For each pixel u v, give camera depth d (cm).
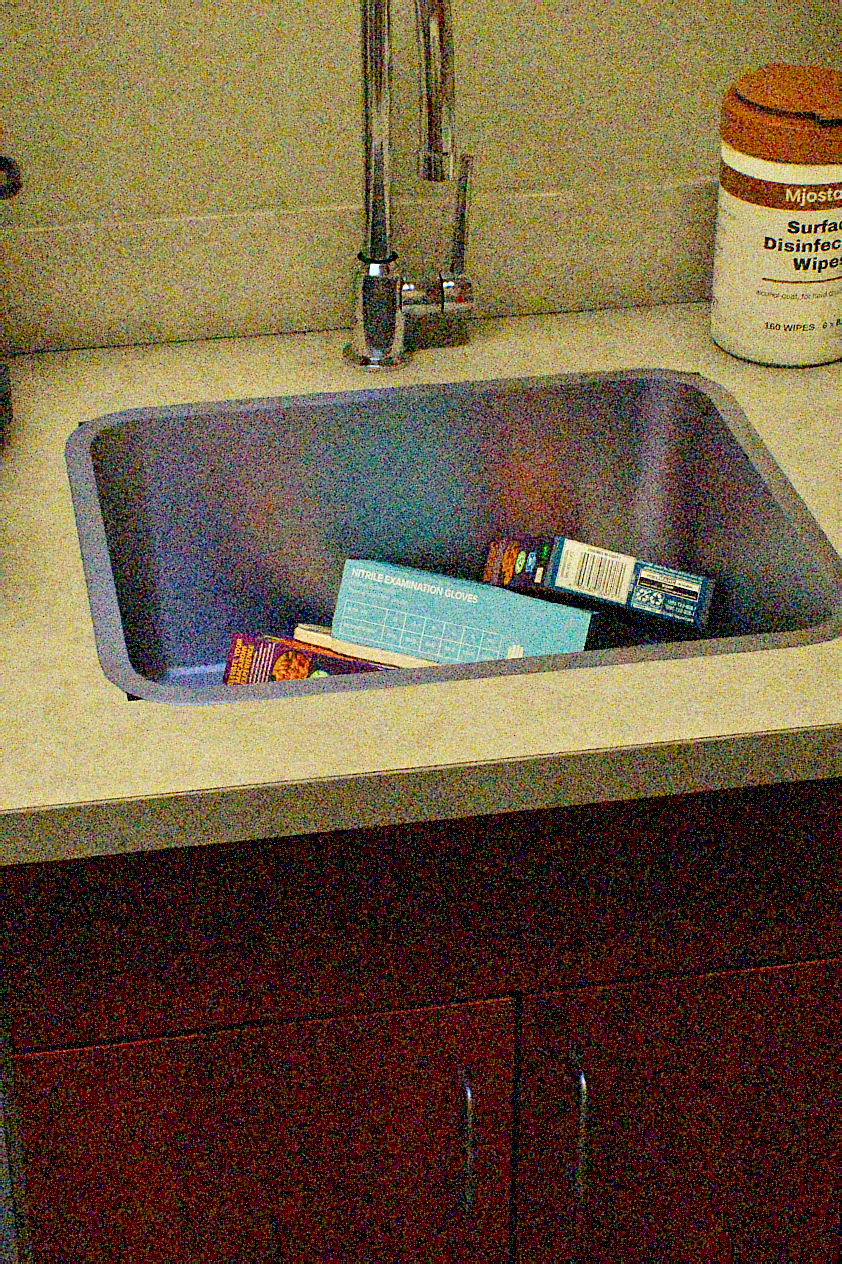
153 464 192.4
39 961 159.2
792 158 189.5
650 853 163.8
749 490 185.7
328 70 195.2
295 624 200.5
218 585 197.8
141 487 192.9
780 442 187.8
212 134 196.0
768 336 197.0
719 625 193.9
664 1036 171.6
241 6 191.5
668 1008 170.5
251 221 198.1
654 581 190.6
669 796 161.9
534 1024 169.0
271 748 153.9
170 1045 164.3
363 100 188.7
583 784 154.8
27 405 192.6
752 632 186.4
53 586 170.0
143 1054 164.3
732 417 190.9
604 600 189.3
